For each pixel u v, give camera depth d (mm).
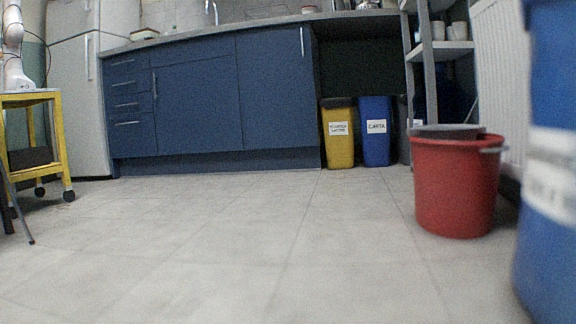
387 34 2202
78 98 2104
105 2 2080
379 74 2340
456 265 678
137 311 592
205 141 2034
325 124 1940
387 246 837
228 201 1430
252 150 2059
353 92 2395
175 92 2017
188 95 2005
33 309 558
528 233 433
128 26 2395
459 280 613
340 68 2382
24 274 720
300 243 917
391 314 541
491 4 870
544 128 401
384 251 809
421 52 1341
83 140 2149
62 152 1522
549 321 357
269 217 1171
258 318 570
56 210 1410
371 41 2309
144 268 795
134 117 2096
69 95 2116
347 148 1945
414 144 921
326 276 714
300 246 896
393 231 935
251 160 2070
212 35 1918
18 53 1370
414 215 1050
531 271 416
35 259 825
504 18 805
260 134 1967
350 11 1724
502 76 888
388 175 1694
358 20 1810
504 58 855
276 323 552
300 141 1934
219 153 2099
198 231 1068
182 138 2057
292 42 1847
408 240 858
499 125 950
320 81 2401
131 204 1472
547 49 377
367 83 2366
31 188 2068
